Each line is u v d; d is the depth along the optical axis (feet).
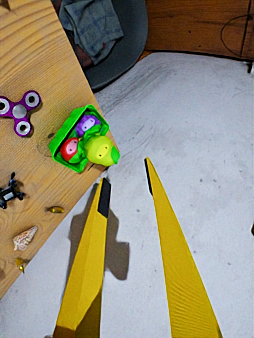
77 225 1.218
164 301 0.763
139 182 1.305
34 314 0.834
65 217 1.289
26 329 0.763
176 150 1.391
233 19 1.571
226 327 0.568
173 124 1.590
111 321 0.749
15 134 0.639
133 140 1.600
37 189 0.878
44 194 0.939
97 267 0.220
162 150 1.432
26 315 0.833
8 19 0.373
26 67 0.536
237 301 0.636
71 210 1.315
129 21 2.402
